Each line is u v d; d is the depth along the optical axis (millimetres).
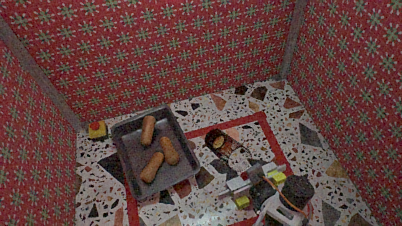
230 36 1095
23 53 881
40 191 827
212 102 1307
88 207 1036
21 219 706
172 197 1041
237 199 665
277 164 1097
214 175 1084
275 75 1353
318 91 1106
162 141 1137
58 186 947
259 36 1137
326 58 998
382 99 785
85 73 1044
